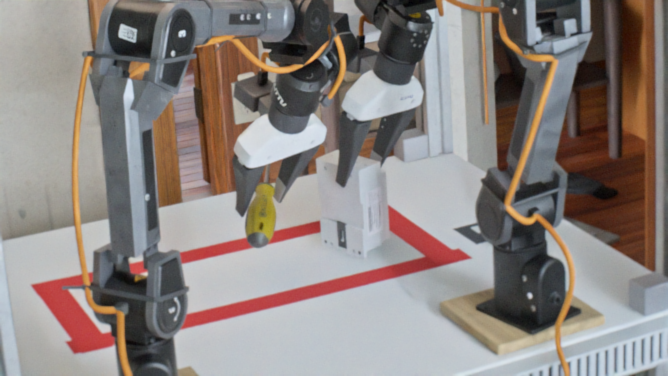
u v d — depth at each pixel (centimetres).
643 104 509.9
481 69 433.7
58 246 234.8
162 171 285.1
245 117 481.1
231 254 228.3
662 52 195.6
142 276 182.3
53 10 274.0
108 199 179.5
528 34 183.8
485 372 191.2
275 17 196.7
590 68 504.4
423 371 192.2
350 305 210.5
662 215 200.7
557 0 185.1
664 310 201.0
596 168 493.8
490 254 221.7
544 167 193.7
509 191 191.6
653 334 196.8
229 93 479.3
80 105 179.9
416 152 256.3
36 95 275.7
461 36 428.1
